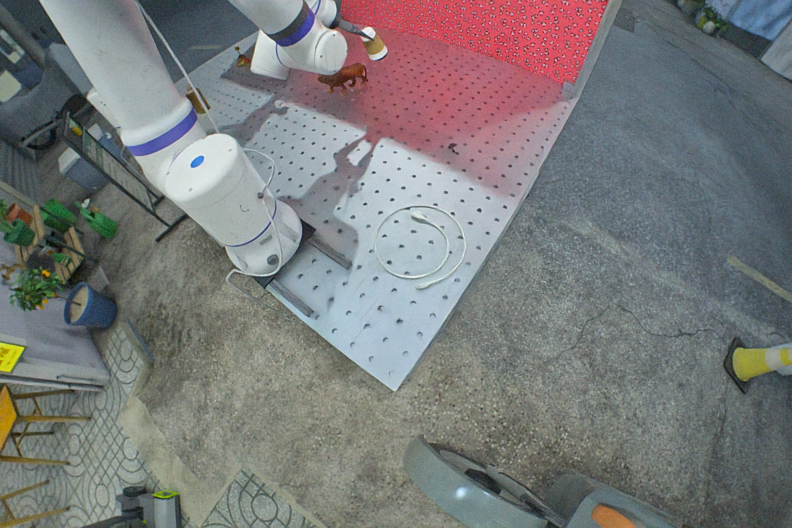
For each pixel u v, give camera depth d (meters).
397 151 0.808
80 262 1.344
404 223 0.700
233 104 0.979
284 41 0.428
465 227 0.693
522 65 1.025
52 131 2.226
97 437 0.982
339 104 0.924
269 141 0.854
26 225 0.989
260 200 0.499
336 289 0.630
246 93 1.014
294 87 0.997
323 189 0.753
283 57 0.516
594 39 0.742
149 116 0.358
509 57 1.028
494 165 0.781
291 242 0.616
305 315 0.585
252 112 0.939
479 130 0.847
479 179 0.772
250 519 0.899
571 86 0.942
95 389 1.054
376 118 0.882
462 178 0.760
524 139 0.831
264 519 0.905
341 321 0.599
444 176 0.763
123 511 0.724
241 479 0.978
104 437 0.988
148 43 0.296
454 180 0.763
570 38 0.816
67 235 1.435
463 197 0.732
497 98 0.928
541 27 0.845
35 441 0.904
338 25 0.613
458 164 0.782
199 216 0.421
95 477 0.883
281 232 0.594
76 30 0.200
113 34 0.237
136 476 0.923
